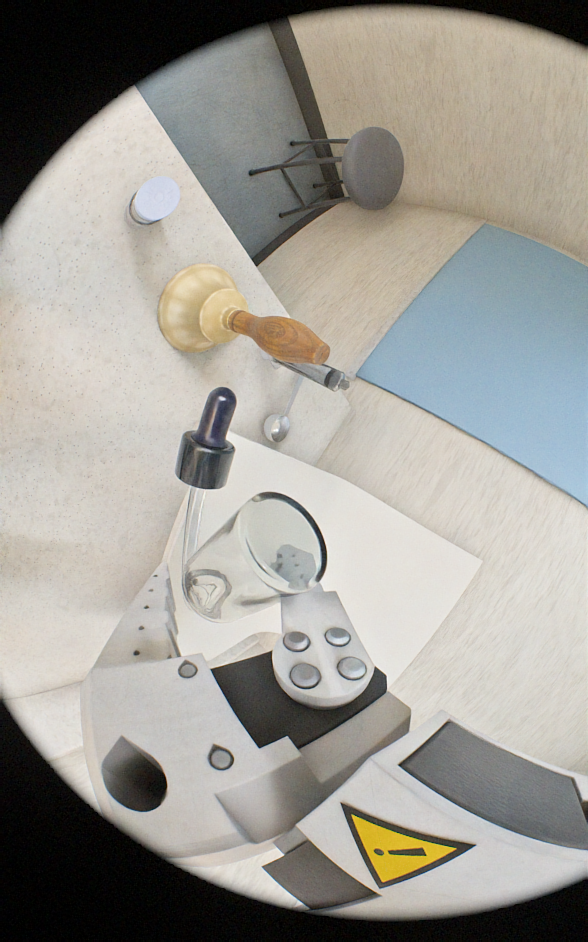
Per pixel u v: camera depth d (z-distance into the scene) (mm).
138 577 187
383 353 542
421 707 386
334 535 444
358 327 582
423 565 437
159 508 200
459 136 348
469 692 382
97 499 123
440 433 502
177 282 112
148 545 196
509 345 511
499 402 487
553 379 482
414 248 635
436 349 528
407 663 398
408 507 482
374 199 547
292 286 660
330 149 510
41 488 65
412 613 420
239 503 201
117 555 154
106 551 139
